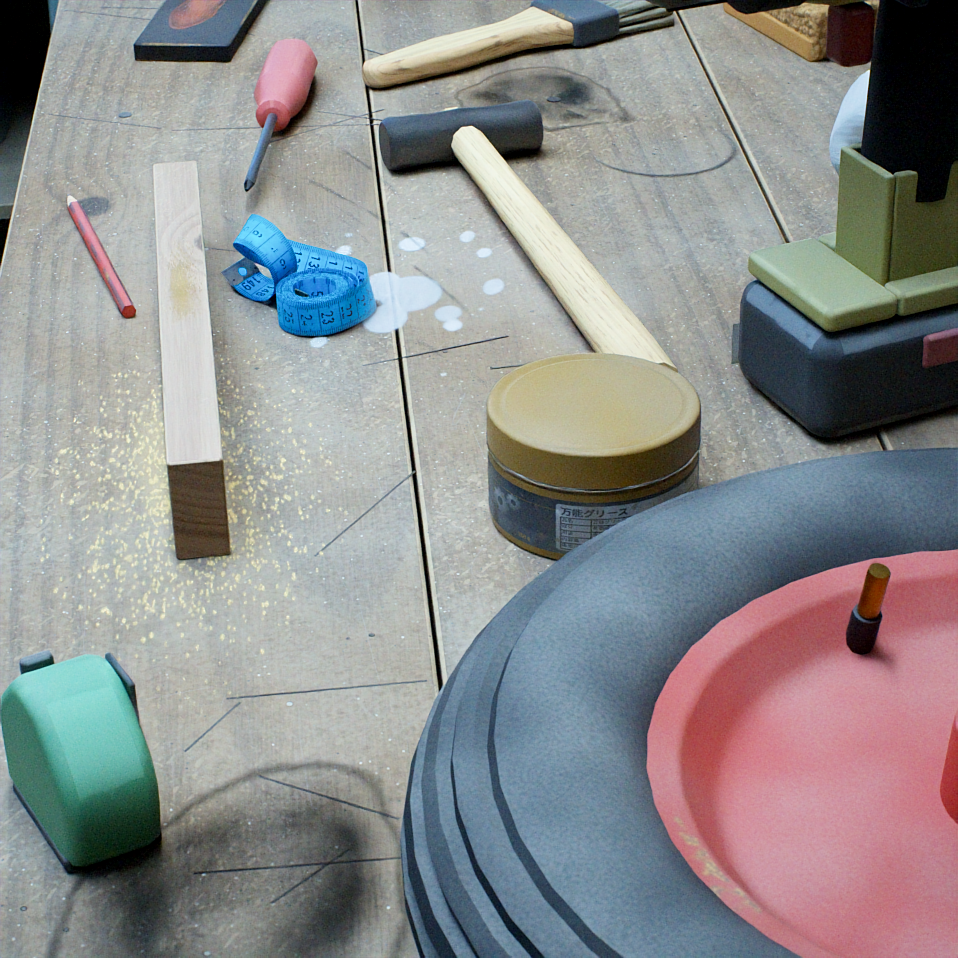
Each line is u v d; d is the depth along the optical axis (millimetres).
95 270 1165
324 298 1091
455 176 1256
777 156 1271
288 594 911
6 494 980
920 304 987
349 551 937
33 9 2744
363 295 1101
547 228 1140
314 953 734
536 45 1410
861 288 986
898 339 988
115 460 1003
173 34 1423
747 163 1266
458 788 684
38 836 786
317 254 1144
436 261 1166
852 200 998
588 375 954
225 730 836
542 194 1233
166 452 919
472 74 1386
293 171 1266
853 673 775
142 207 1230
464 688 735
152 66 1410
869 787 718
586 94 1353
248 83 1381
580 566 773
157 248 1080
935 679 768
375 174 1263
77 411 1041
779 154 1274
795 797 718
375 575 922
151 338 1100
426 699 850
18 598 912
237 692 856
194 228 1098
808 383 990
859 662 781
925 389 1005
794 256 1014
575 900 630
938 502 808
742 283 1138
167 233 1094
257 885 763
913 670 774
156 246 1084
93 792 751
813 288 987
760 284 1022
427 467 993
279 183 1252
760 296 1017
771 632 771
